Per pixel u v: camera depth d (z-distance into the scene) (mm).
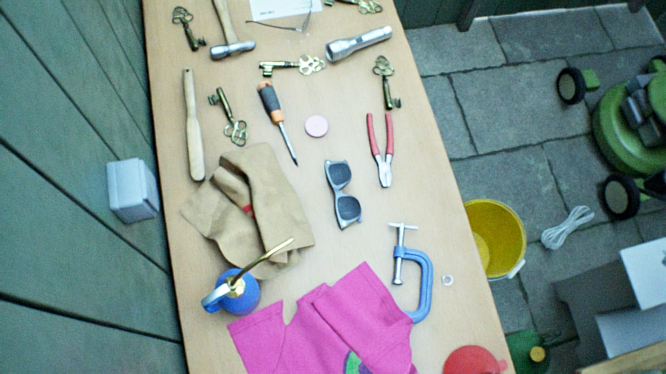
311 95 1099
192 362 897
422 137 1084
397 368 894
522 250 1676
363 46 1134
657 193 1940
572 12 2380
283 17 1166
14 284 371
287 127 1069
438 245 1006
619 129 1984
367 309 951
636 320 1621
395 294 967
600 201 2038
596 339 1670
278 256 919
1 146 392
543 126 2138
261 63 1098
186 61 1108
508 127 2122
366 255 989
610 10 2409
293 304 947
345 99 1102
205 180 1017
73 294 484
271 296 949
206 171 1024
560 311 1868
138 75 1028
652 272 1420
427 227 1017
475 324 957
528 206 2005
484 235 1923
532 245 1951
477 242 1935
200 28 1141
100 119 698
